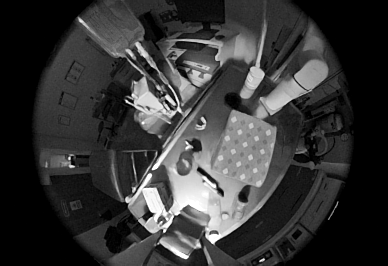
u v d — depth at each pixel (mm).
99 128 1435
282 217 273
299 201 232
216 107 408
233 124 346
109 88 1194
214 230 147
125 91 1792
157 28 799
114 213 678
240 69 411
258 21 254
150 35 884
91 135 1433
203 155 380
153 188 314
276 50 261
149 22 620
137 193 410
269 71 383
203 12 318
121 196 444
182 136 420
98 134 1651
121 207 887
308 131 238
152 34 849
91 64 686
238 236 450
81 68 535
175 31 855
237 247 321
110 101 1472
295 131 273
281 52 196
